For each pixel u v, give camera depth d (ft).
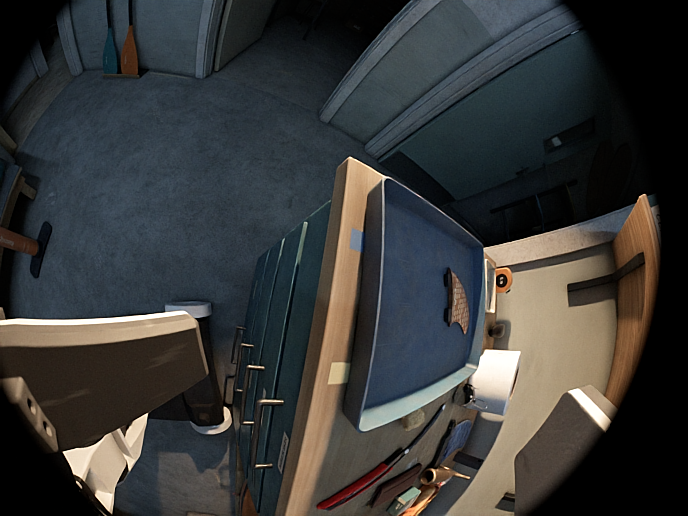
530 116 1.722
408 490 0.455
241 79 3.553
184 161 2.724
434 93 2.625
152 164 2.436
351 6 7.110
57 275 1.213
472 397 0.648
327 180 3.964
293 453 0.408
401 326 0.632
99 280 1.725
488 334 1.120
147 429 1.385
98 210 1.852
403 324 0.638
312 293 0.782
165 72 2.640
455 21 1.180
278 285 1.298
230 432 2.069
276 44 4.460
